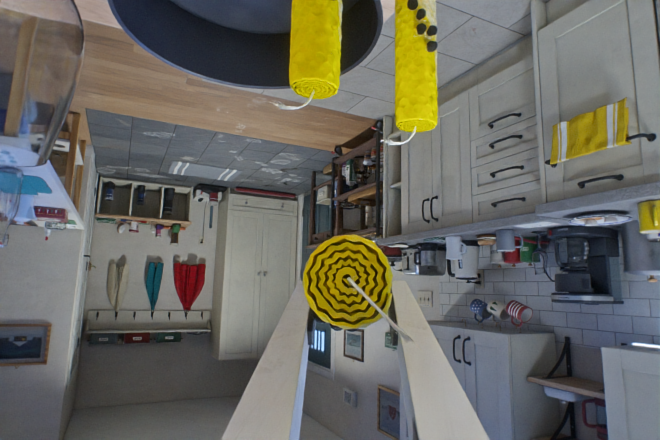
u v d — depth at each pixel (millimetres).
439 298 2998
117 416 4541
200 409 4881
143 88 2673
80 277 3819
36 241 3525
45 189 2086
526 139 1906
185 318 5371
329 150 3773
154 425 4282
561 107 1622
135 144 3748
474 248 2442
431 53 252
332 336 4395
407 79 249
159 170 4586
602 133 1403
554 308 2208
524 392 2044
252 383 126
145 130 3401
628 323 1884
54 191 2141
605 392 1623
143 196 5203
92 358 4911
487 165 2089
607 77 1474
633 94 1392
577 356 2080
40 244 3534
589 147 1432
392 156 2941
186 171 4571
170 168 4448
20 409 3331
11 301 3399
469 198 2178
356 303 114
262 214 5376
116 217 4844
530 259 2215
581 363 2059
